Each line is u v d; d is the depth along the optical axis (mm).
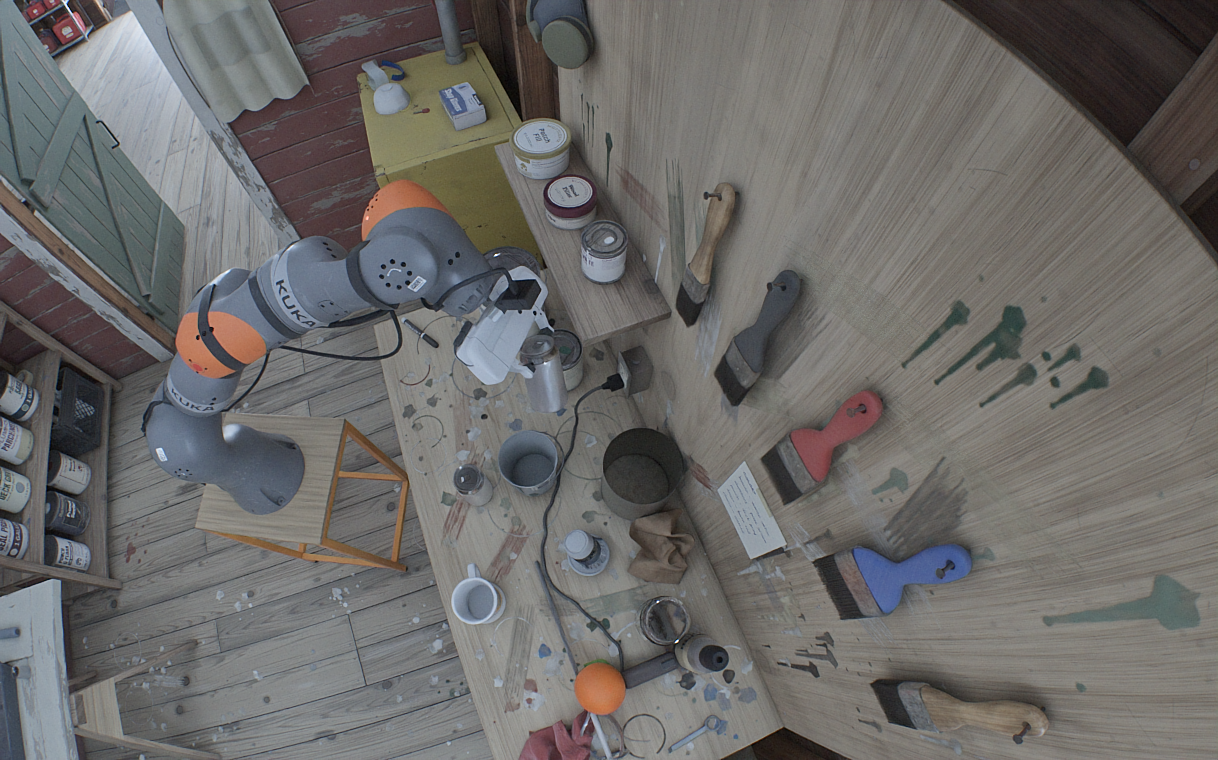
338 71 1556
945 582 341
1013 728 286
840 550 526
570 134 887
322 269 639
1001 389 274
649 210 730
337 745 1588
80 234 1707
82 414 2014
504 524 1094
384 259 606
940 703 369
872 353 386
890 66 266
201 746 1539
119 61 3993
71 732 946
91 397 2003
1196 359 153
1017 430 269
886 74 272
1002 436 282
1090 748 236
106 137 1997
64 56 4350
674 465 1050
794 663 755
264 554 1898
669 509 1109
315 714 1634
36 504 1495
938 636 392
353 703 1661
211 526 1242
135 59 3955
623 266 798
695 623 1001
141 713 1567
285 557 1897
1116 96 207
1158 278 162
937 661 400
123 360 2177
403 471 1863
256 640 1744
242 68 1340
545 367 805
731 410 698
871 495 443
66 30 4190
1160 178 154
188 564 1863
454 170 1389
